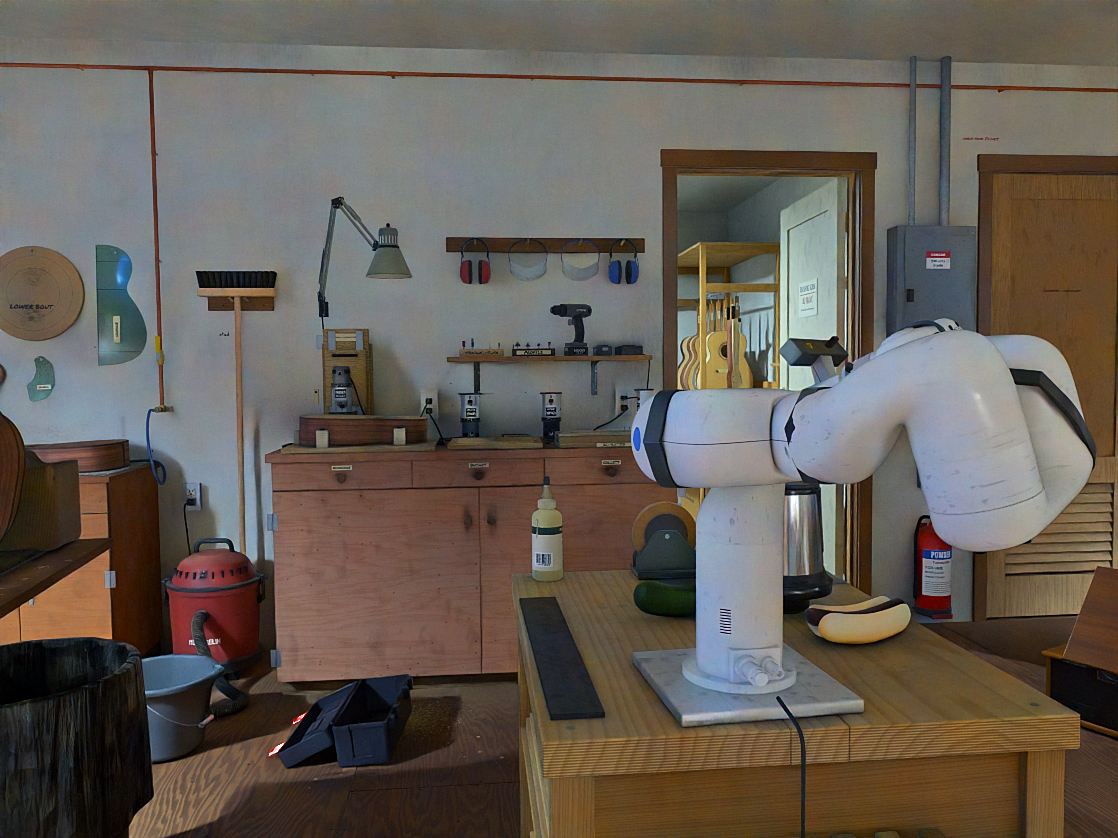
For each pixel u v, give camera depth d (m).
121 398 3.530
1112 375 3.967
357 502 3.036
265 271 3.472
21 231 3.460
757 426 0.790
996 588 3.950
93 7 3.151
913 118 3.738
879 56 3.726
